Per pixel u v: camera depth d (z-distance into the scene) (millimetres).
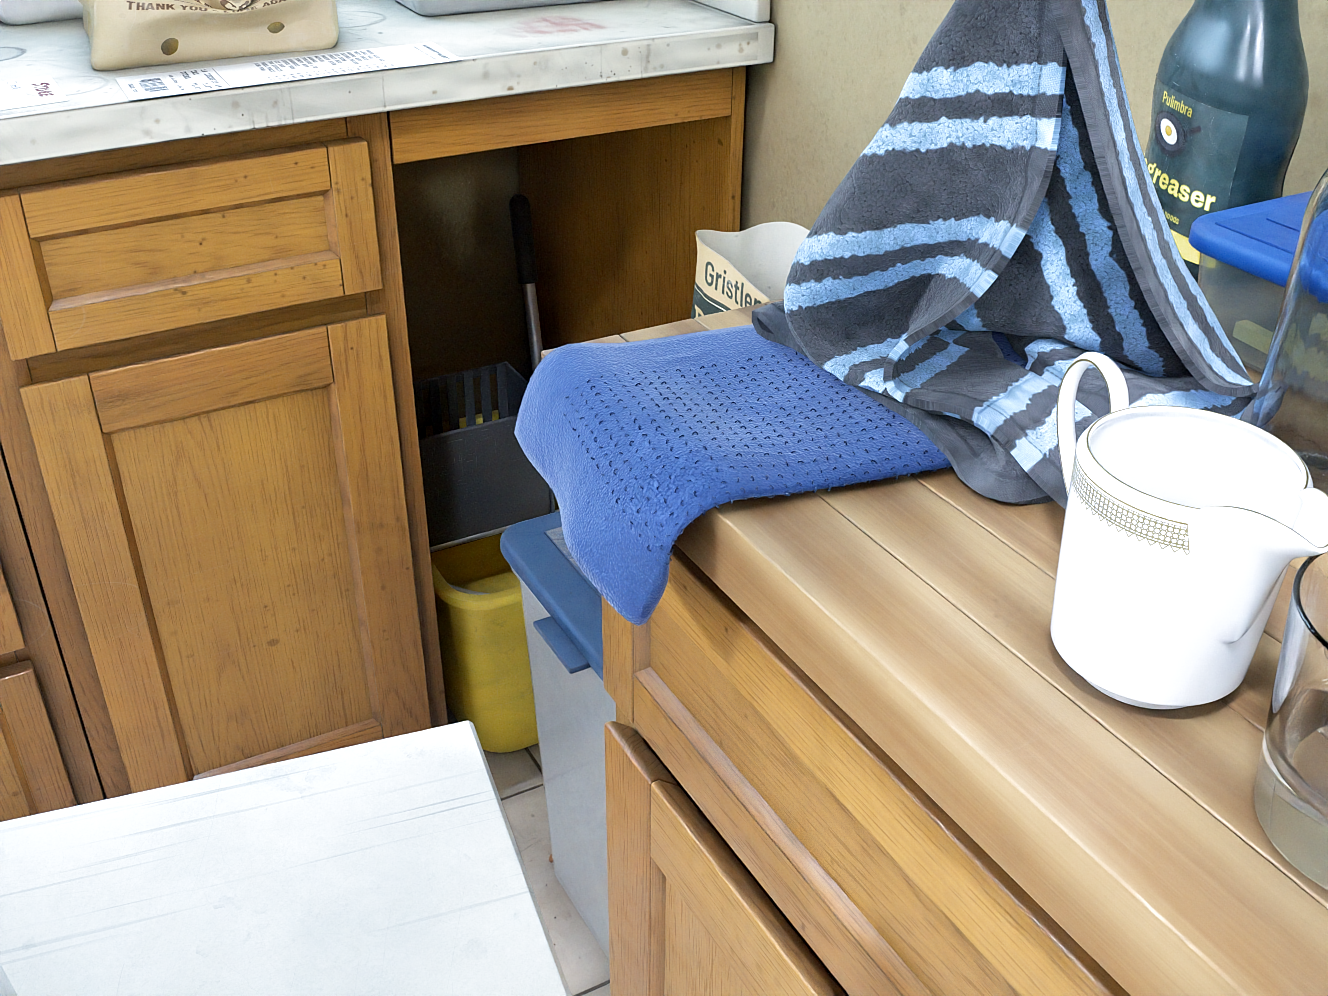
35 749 1247
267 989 343
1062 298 602
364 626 1376
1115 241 589
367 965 351
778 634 513
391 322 1247
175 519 1216
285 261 1150
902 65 1117
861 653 461
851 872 553
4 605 1163
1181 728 422
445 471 1708
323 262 1163
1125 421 437
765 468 545
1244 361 663
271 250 1142
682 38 1218
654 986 810
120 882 374
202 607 1274
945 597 485
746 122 1357
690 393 601
